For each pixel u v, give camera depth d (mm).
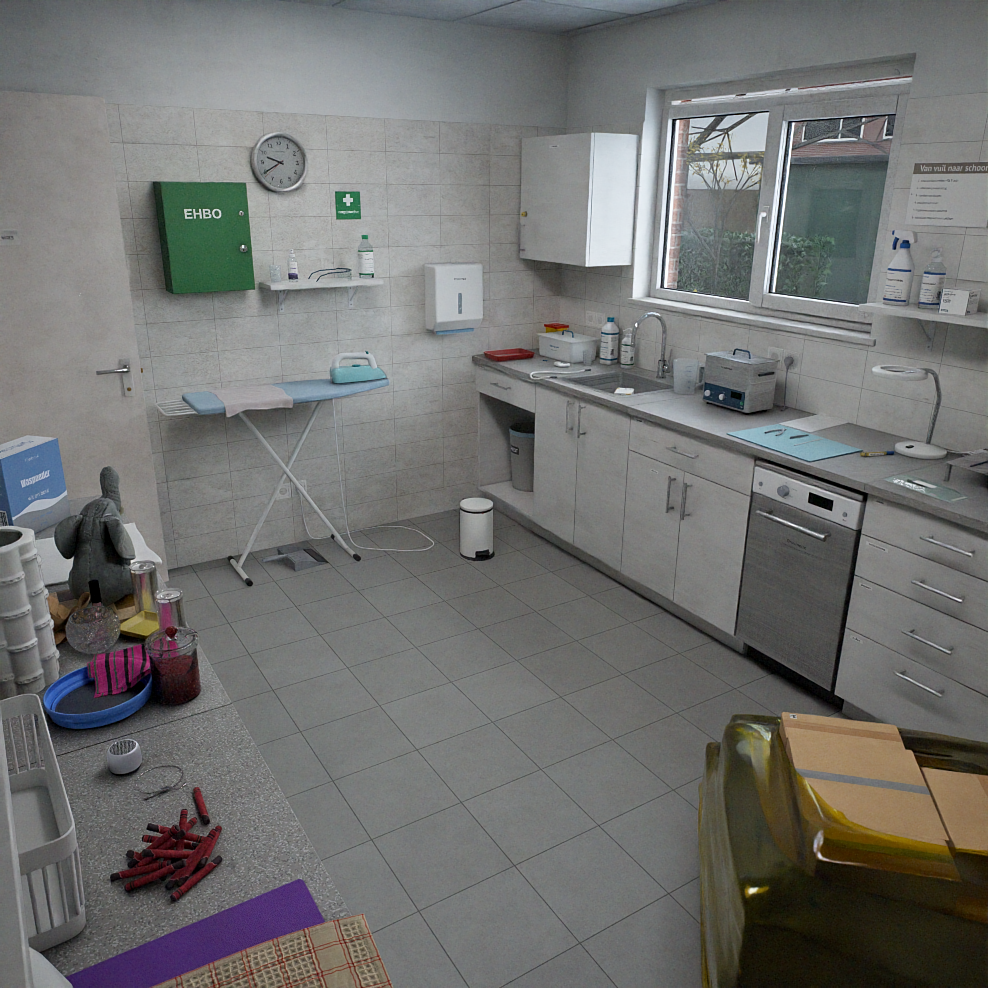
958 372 2997
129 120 3491
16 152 3194
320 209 4018
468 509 4198
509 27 4235
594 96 4381
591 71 4368
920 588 2628
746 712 3047
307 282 3946
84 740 1421
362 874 2313
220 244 3679
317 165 3951
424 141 4196
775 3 3380
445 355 4612
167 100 3551
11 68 3239
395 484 4680
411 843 2424
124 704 1456
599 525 3995
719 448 3252
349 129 3982
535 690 3168
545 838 2448
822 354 3463
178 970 1003
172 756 1383
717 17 3633
